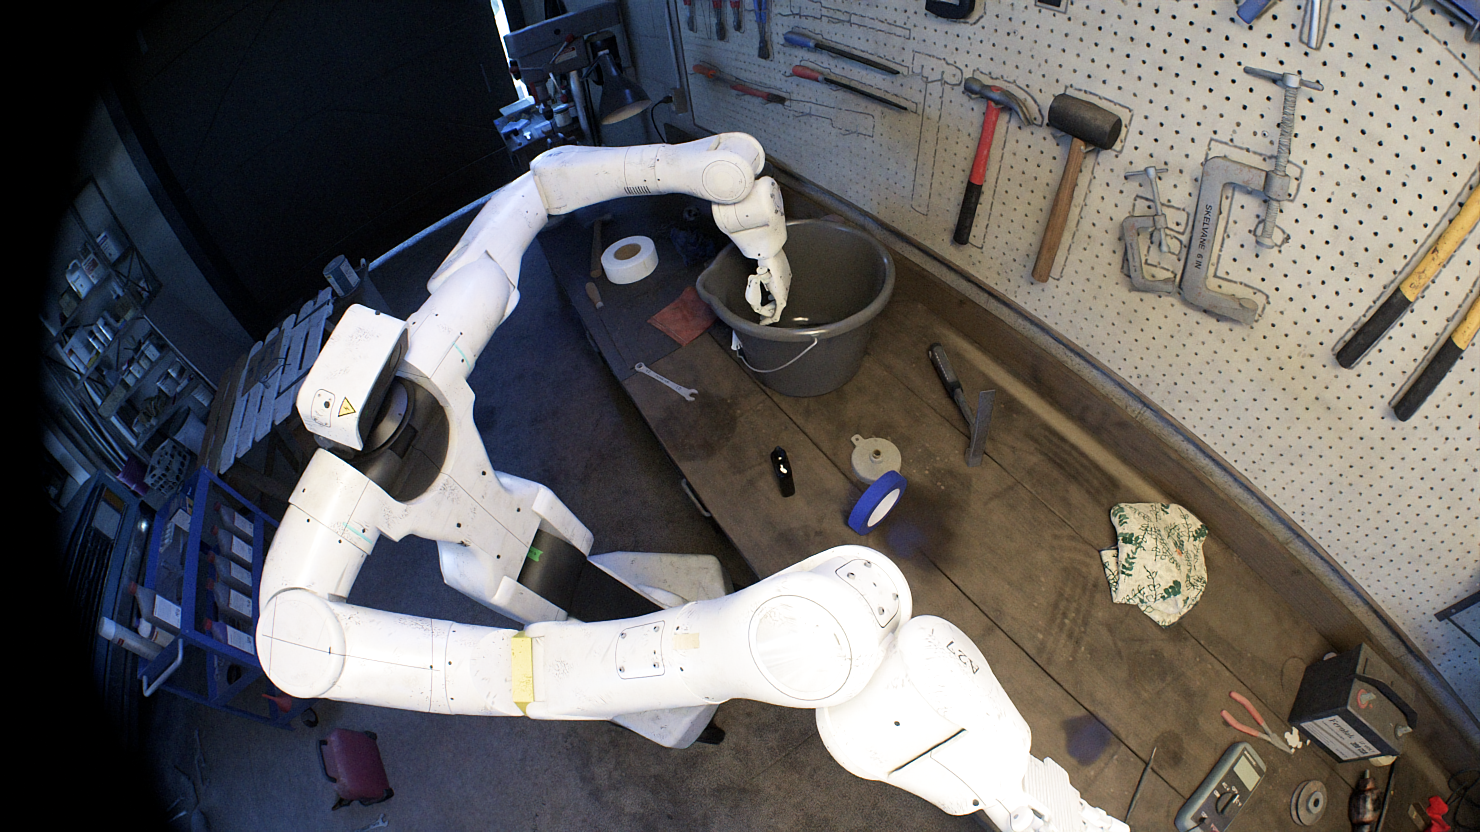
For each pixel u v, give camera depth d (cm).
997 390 99.4
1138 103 53.8
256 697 97.0
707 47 128.6
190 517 69.2
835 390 99.9
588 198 67.8
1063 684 62.4
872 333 110.2
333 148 234.8
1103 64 54.3
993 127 73.4
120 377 110.2
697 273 125.8
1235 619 64.7
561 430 202.5
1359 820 31.3
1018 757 22.6
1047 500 83.0
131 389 117.3
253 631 77.1
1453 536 33.5
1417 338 34.1
